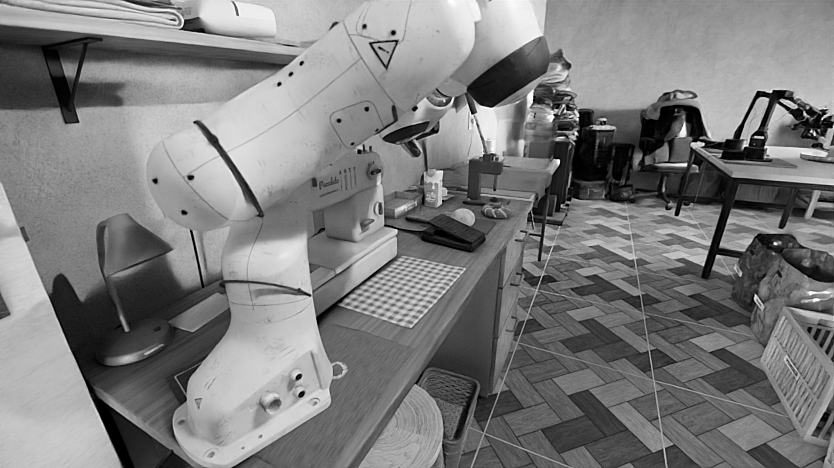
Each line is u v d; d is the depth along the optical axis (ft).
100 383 1.823
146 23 1.786
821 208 12.296
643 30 13.013
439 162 6.957
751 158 7.784
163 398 1.730
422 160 6.266
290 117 1.150
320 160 1.267
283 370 1.540
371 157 2.809
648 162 12.170
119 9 1.680
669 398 4.761
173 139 1.058
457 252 3.312
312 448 1.474
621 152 13.647
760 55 11.794
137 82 2.289
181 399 1.720
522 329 6.240
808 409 4.082
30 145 1.890
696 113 12.202
